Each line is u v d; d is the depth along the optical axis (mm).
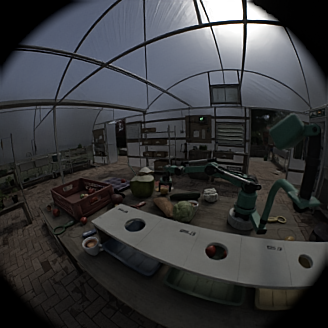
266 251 219
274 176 3325
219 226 548
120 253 424
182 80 3330
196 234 328
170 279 294
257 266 190
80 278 878
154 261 392
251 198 467
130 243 306
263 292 202
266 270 172
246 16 324
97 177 4107
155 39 675
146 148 4491
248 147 2970
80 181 972
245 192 497
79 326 418
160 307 231
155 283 309
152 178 885
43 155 4027
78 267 917
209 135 3386
